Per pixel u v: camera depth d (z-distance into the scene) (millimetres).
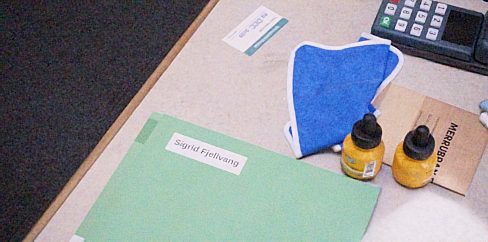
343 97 1076
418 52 1155
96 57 2166
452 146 1063
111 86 2105
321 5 1227
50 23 2242
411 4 1176
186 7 2280
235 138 1065
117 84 2109
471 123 1086
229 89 1128
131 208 1000
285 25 1202
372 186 1020
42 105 2066
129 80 2117
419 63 1157
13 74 2129
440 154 1055
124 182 1023
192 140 1063
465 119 1090
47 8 2277
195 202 1006
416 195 1023
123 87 2103
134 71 2136
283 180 1025
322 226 985
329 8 1224
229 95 1121
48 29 2228
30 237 986
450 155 1054
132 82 2113
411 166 997
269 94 1122
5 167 1951
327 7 1225
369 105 1093
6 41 2201
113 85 2107
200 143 1060
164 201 1007
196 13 2265
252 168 1037
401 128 1081
